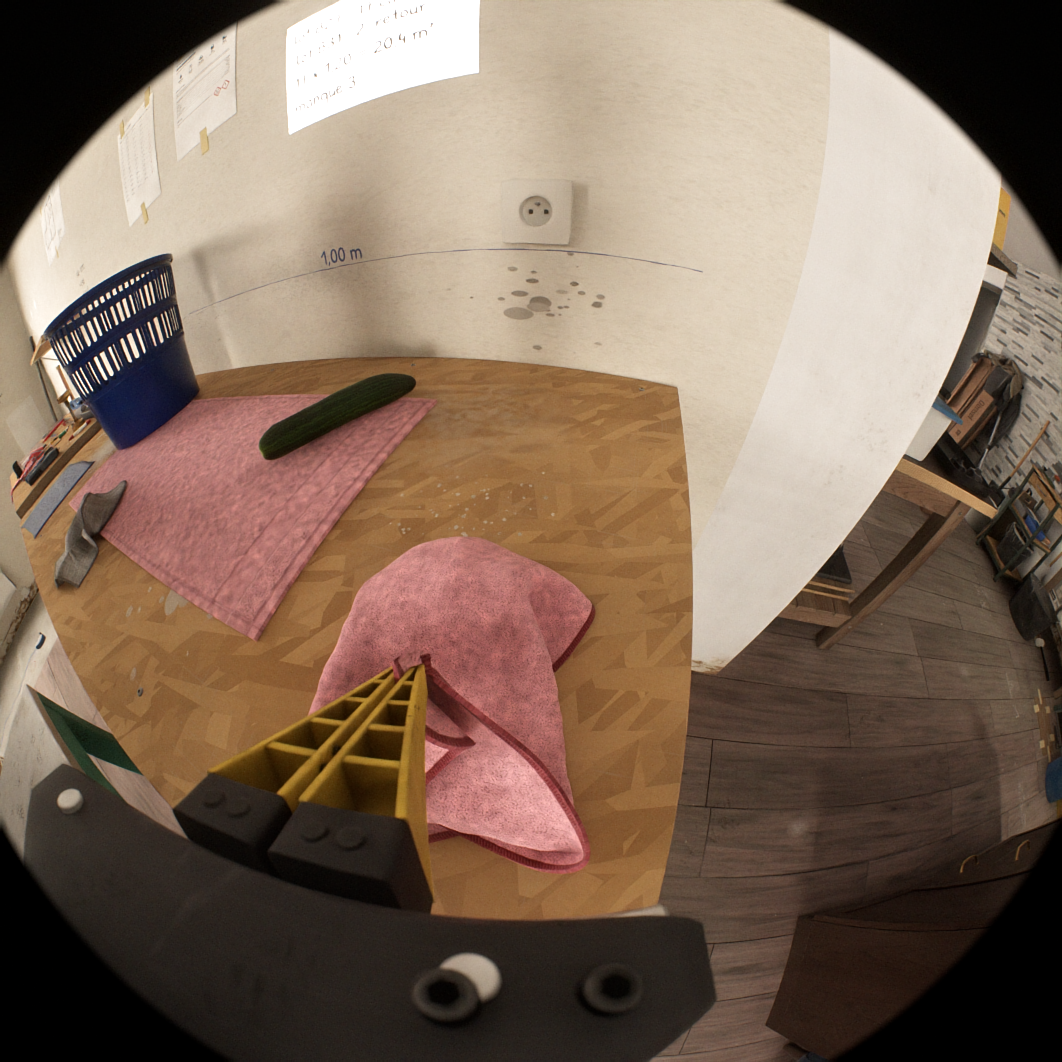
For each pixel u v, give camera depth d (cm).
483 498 29.7
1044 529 96.7
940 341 23.4
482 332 46.2
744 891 58.8
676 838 72.1
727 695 97.8
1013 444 129.6
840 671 98.6
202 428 40.6
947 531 55.0
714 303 34.9
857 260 23.2
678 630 22.0
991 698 73.3
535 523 27.9
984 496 41.3
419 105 21.6
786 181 20.3
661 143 22.1
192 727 16.0
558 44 13.9
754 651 106.7
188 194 27.0
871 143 10.8
